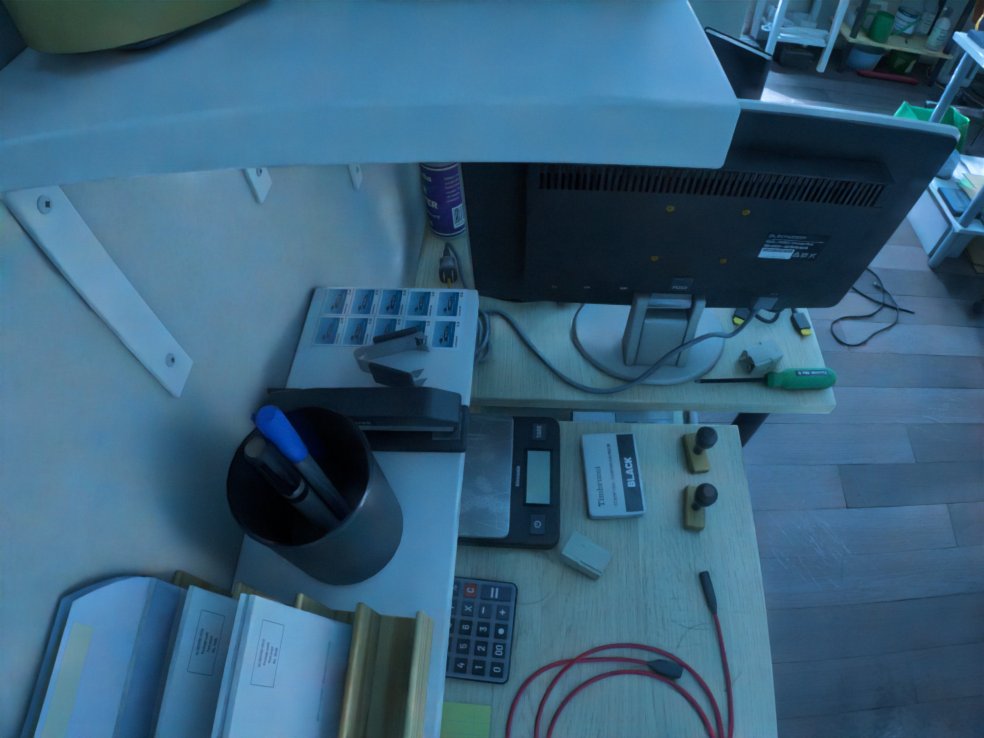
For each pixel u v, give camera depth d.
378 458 0.393
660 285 0.609
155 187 0.262
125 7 0.126
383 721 0.289
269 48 0.136
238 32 0.145
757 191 0.476
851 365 1.561
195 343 0.307
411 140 0.124
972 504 1.279
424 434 0.392
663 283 0.606
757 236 0.525
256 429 0.297
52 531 0.196
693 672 0.513
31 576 0.182
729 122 0.113
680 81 0.116
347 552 0.292
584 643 0.542
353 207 0.593
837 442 1.423
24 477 0.183
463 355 0.440
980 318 1.635
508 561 0.596
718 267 0.573
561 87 0.115
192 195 0.296
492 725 0.501
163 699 0.211
